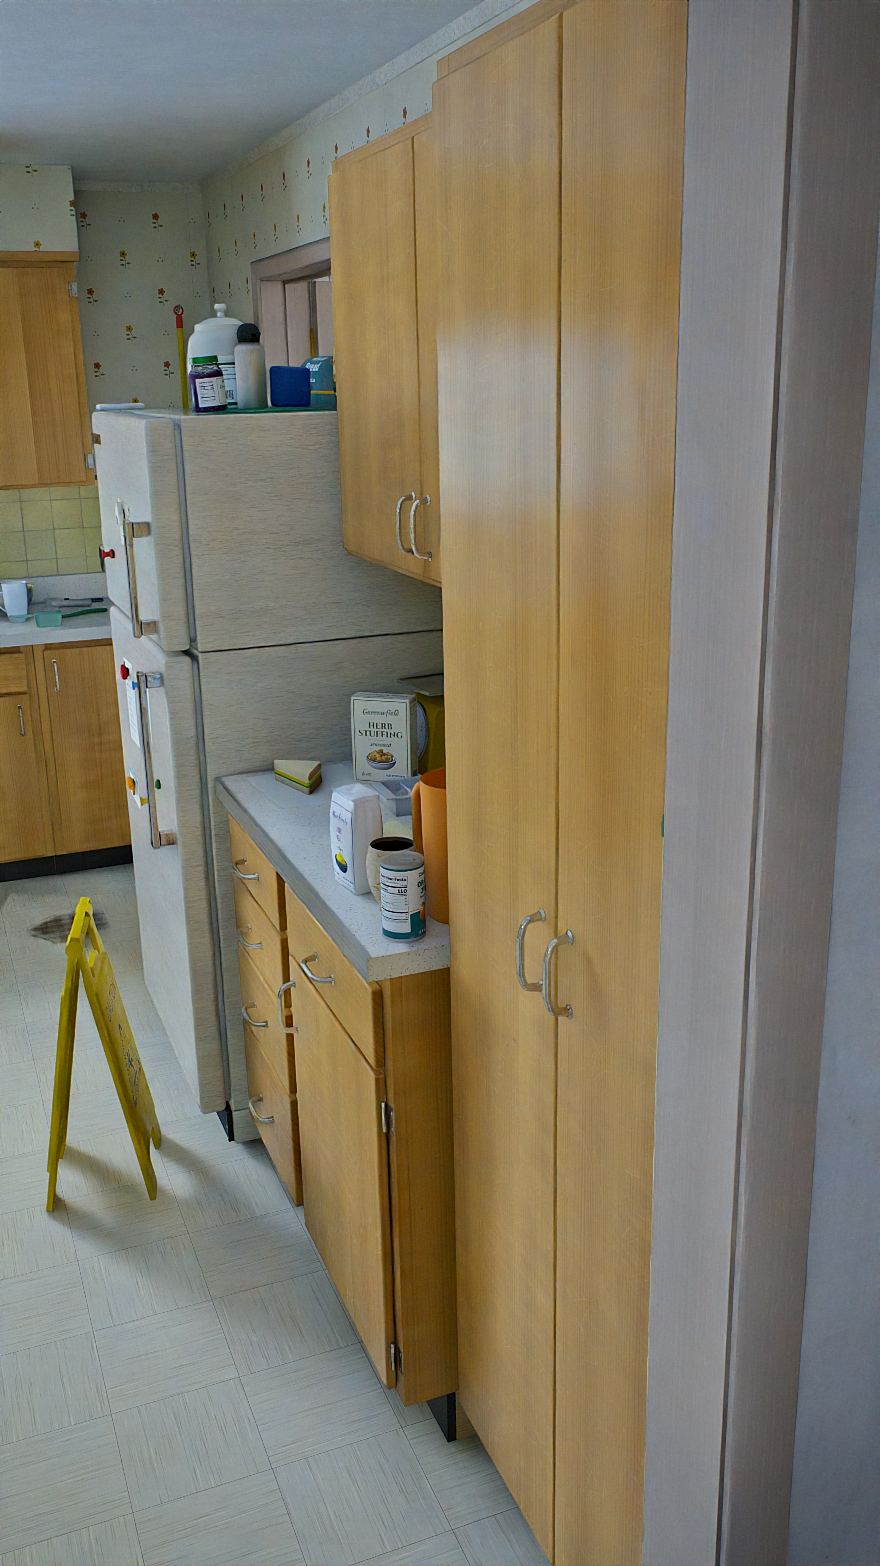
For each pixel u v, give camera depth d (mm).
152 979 3552
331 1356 2460
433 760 2798
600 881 1467
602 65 1248
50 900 4645
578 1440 1730
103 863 4943
